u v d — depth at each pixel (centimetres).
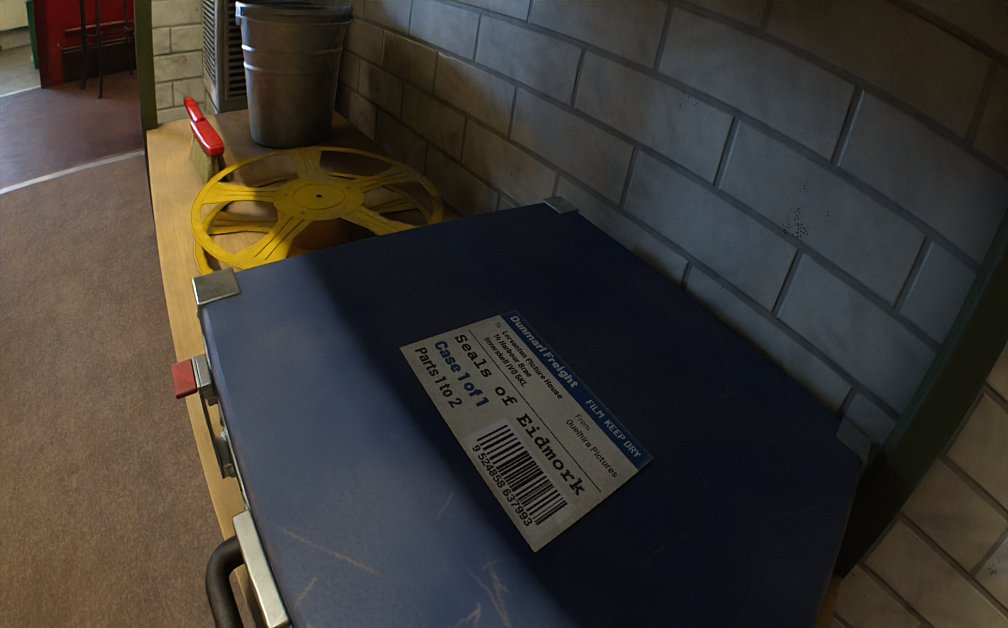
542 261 43.7
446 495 22.9
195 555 47.4
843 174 37.5
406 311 33.3
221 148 64.1
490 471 24.6
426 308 34.1
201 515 51.5
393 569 19.1
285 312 29.8
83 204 94.2
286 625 16.9
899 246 34.9
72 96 155.0
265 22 67.3
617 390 32.3
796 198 41.5
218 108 99.7
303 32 72.4
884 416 38.5
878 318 37.6
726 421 32.4
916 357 35.2
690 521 24.9
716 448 30.0
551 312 37.7
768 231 44.5
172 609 41.4
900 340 36.2
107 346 65.1
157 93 112.1
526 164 67.8
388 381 27.7
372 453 23.5
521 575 20.5
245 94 102.3
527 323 35.7
